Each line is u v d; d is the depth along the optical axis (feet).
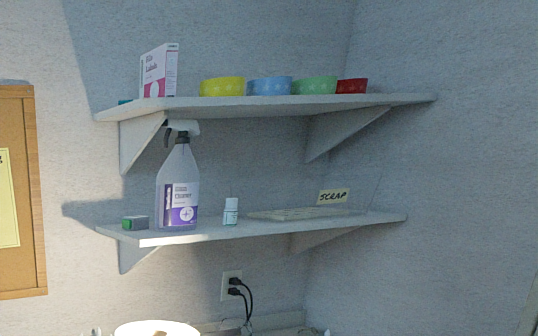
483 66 3.355
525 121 3.175
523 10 3.079
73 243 4.216
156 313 4.757
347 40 4.291
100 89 3.810
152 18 3.737
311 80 3.682
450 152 3.643
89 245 4.269
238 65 4.077
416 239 3.986
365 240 4.435
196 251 4.629
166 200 3.540
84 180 4.037
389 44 3.967
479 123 3.433
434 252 3.865
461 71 3.492
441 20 3.566
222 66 4.039
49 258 4.200
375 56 4.096
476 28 3.358
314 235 4.614
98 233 4.252
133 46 3.769
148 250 3.782
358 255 4.530
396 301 4.239
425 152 3.816
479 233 3.539
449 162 3.660
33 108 3.653
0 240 3.966
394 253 4.187
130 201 4.232
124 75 3.826
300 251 4.814
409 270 4.083
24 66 3.588
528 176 3.207
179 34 3.841
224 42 3.971
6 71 3.564
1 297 4.134
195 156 4.261
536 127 3.123
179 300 4.782
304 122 4.462
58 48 3.613
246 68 4.108
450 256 3.755
